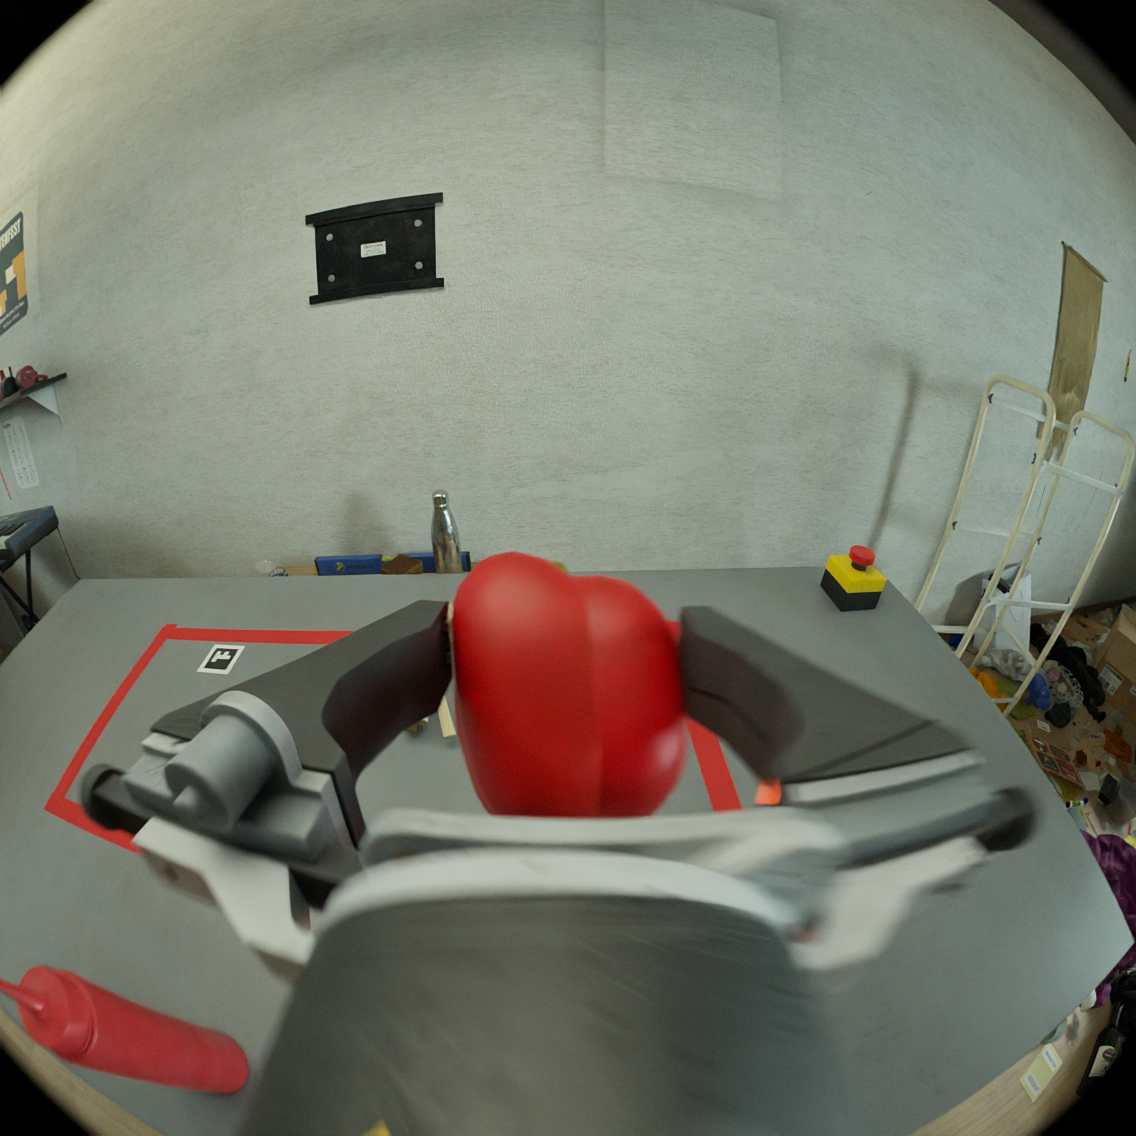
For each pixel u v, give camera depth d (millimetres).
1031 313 918
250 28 442
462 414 1115
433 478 1198
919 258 886
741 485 1254
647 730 115
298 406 1061
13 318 684
